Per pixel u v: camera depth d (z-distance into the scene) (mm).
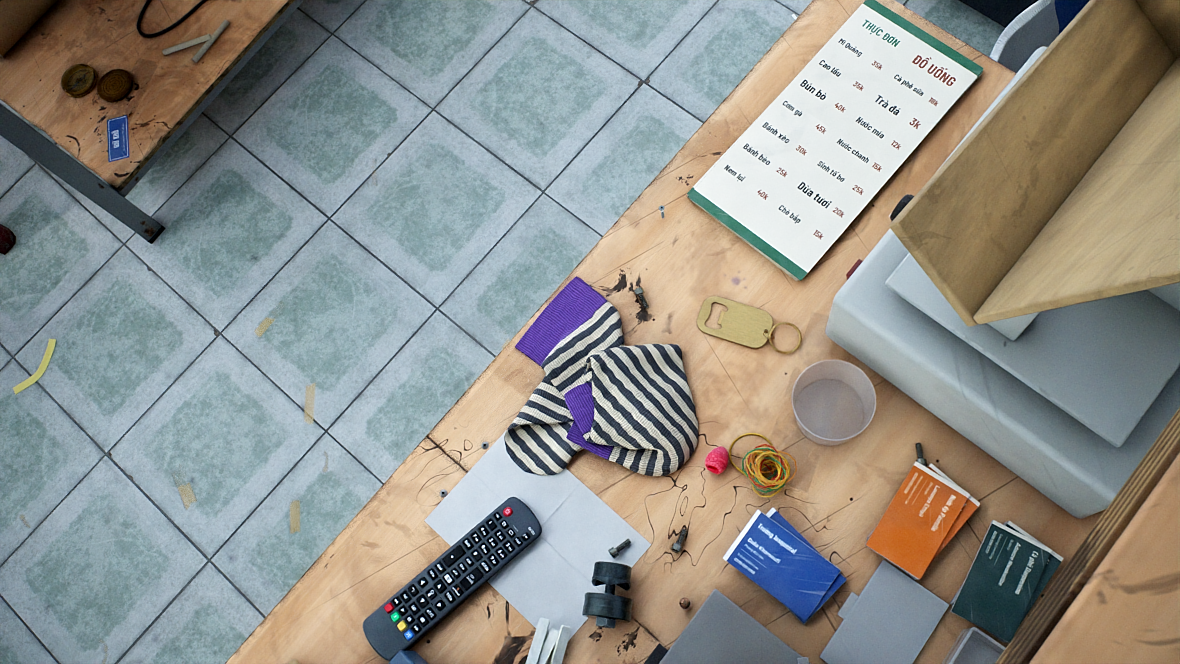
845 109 1036
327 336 1885
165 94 1891
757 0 2009
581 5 2051
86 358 1928
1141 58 799
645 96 1969
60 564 1804
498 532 931
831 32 1076
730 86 1955
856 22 1067
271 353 1887
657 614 910
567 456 952
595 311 996
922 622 882
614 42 2015
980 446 900
